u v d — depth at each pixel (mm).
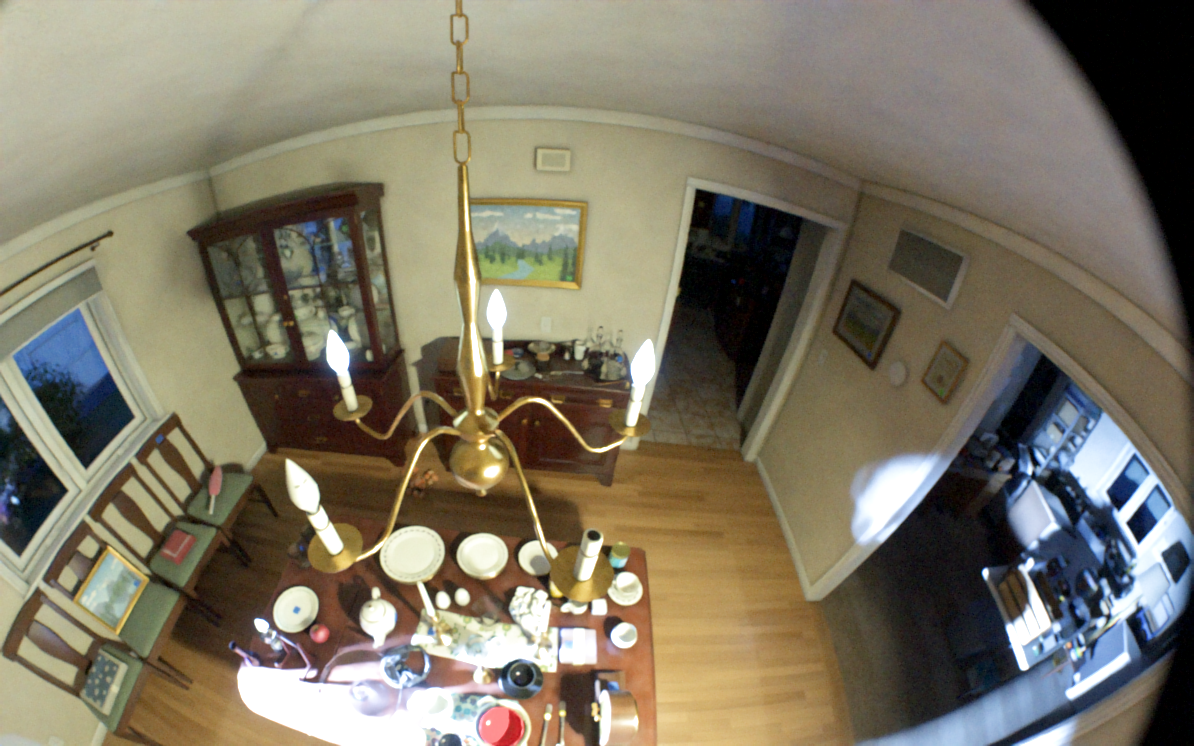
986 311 744
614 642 1226
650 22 406
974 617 1291
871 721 1347
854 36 196
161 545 1791
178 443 2098
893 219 1199
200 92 479
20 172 258
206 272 1992
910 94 252
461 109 297
